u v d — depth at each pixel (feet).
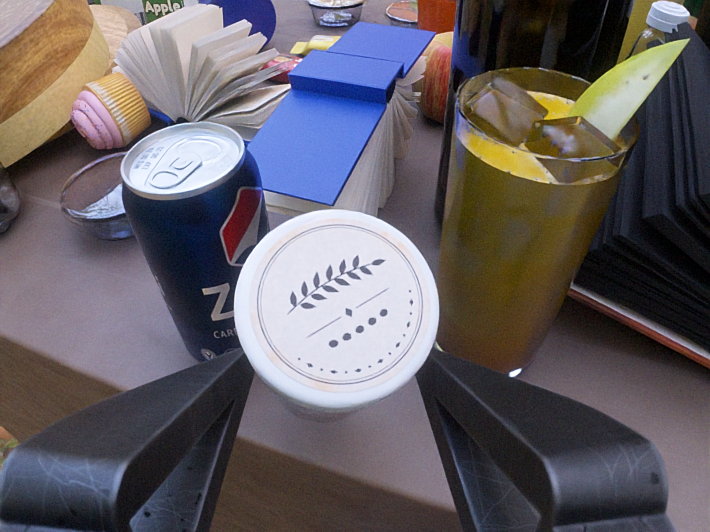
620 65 0.538
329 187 0.819
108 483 0.213
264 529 1.563
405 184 1.241
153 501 0.330
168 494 0.335
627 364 0.869
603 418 0.270
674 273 0.727
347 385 0.365
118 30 1.586
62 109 1.286
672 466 0.731
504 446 0.275
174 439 0.280
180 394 0.320
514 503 0.336
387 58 1.069
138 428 0.262
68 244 1.113
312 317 0.381
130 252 1.090
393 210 1.173
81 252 1.093
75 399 1.256
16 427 2.193
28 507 0.208
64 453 0.224
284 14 2.107
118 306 0.982
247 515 1.490
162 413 0.286
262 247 0.398
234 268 0.699
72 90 1.298
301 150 0.879
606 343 0.902
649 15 1.297
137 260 1.072
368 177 1.001
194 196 0.608
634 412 0.802
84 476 0.215
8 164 1.237
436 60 1.298
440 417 0.398
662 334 0.816
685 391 0.823
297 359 0.369
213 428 0.384
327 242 0.404
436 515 0.740
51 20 1.169
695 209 0.671
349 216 0.415
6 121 1.165
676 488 0.705
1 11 1.183
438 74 1.304
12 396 1.637
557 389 0.840
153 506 0.327
